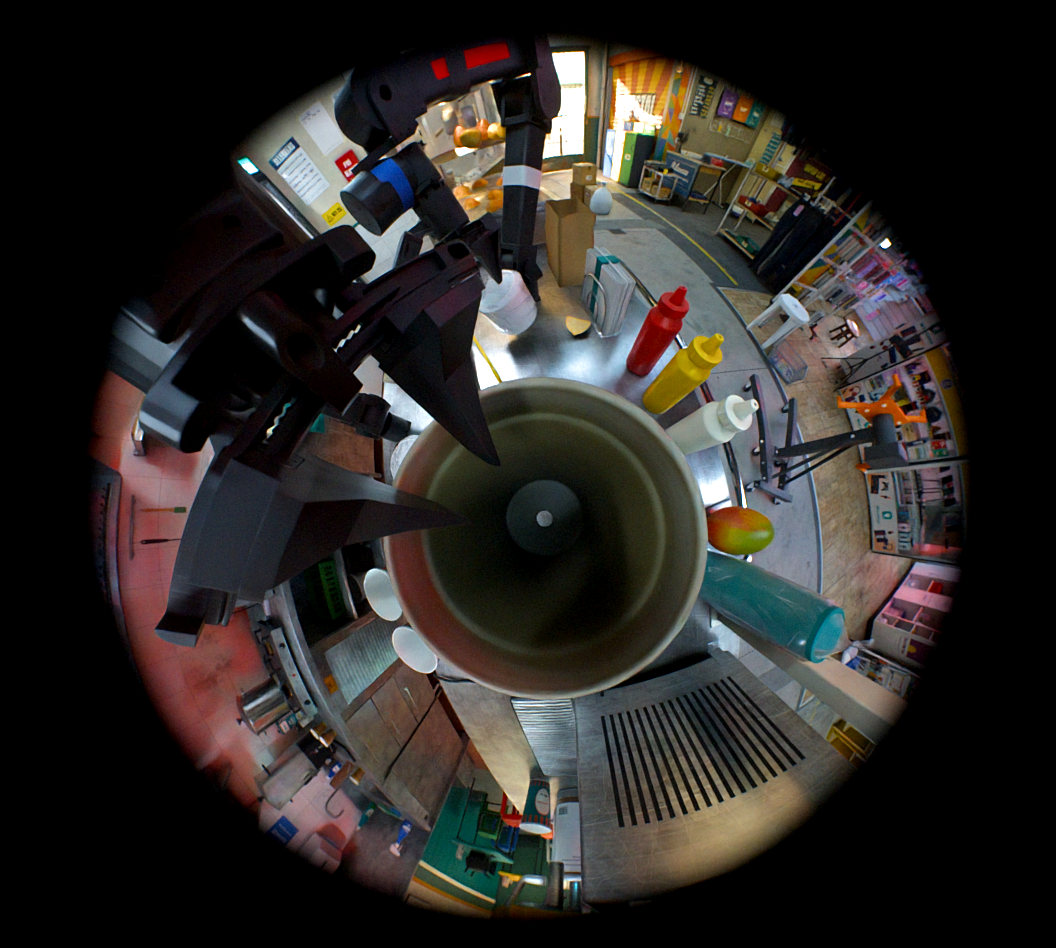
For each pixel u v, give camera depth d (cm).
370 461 130.9
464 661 11.1
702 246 120.3
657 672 24.6
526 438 19.0
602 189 115.3
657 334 20.9
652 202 140.8
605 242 140.5
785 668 8.8
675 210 132.6
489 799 88.2
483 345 37.5
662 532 13.1
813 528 79.5
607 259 21.5
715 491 27.1
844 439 37.5
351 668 63.3
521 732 26.7
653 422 10.3
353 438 116.6
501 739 27.0
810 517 81.5
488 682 10.1
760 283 103.2
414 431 37.9
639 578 14.1
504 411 14.7
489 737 27.5
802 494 85.7
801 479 87.0
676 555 11.1
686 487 9.9
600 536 23.5
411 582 13.3
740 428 14.2
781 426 94.9
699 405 28.9
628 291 22.4
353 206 6.8
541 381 11.7
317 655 50.9
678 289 14.8
